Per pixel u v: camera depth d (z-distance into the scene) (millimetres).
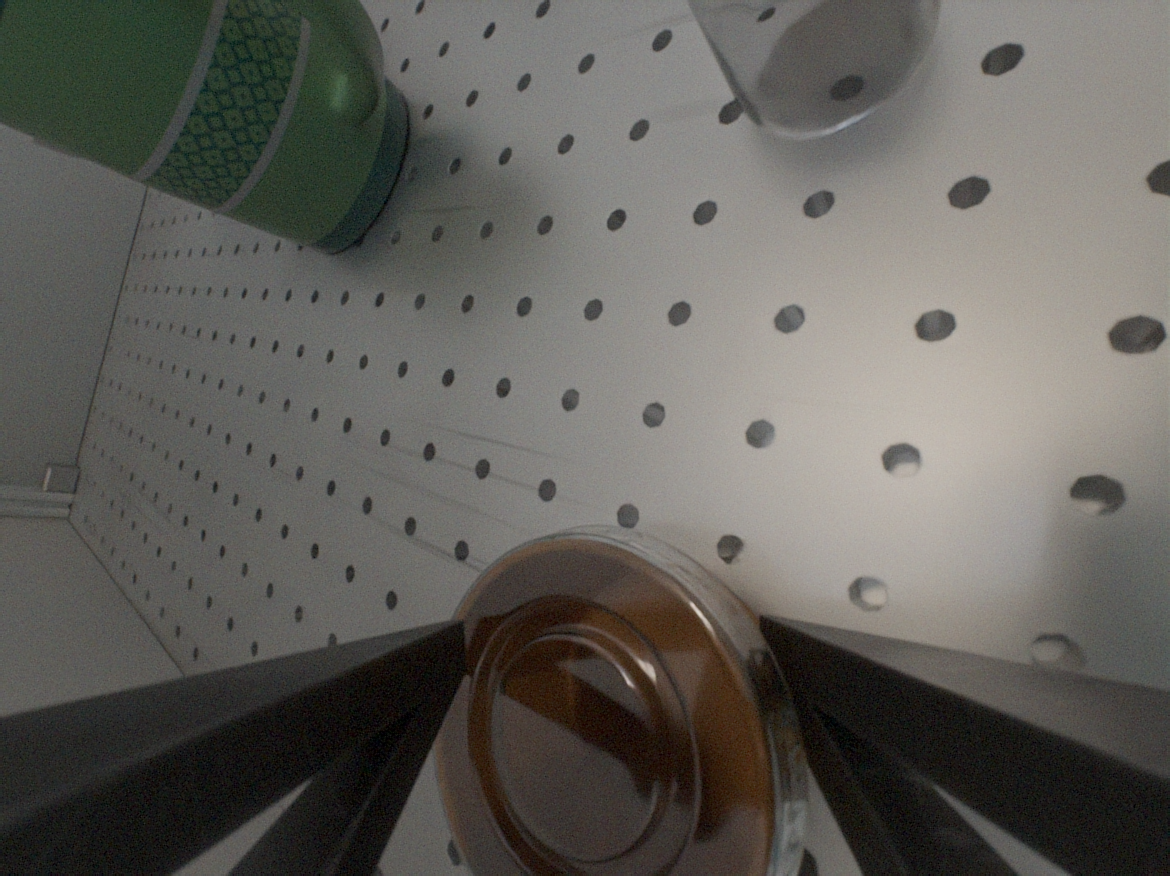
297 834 60
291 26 165
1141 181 81
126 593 311
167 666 252
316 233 207
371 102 171
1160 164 81
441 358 174
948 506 89
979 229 93
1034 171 89
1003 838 79
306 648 194
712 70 130
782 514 104
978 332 90
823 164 110
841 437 100
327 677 55
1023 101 92
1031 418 85
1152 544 75
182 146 161
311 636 193
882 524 94
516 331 156
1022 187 90
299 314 237
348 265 219
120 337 402
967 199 101
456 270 176
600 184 145
